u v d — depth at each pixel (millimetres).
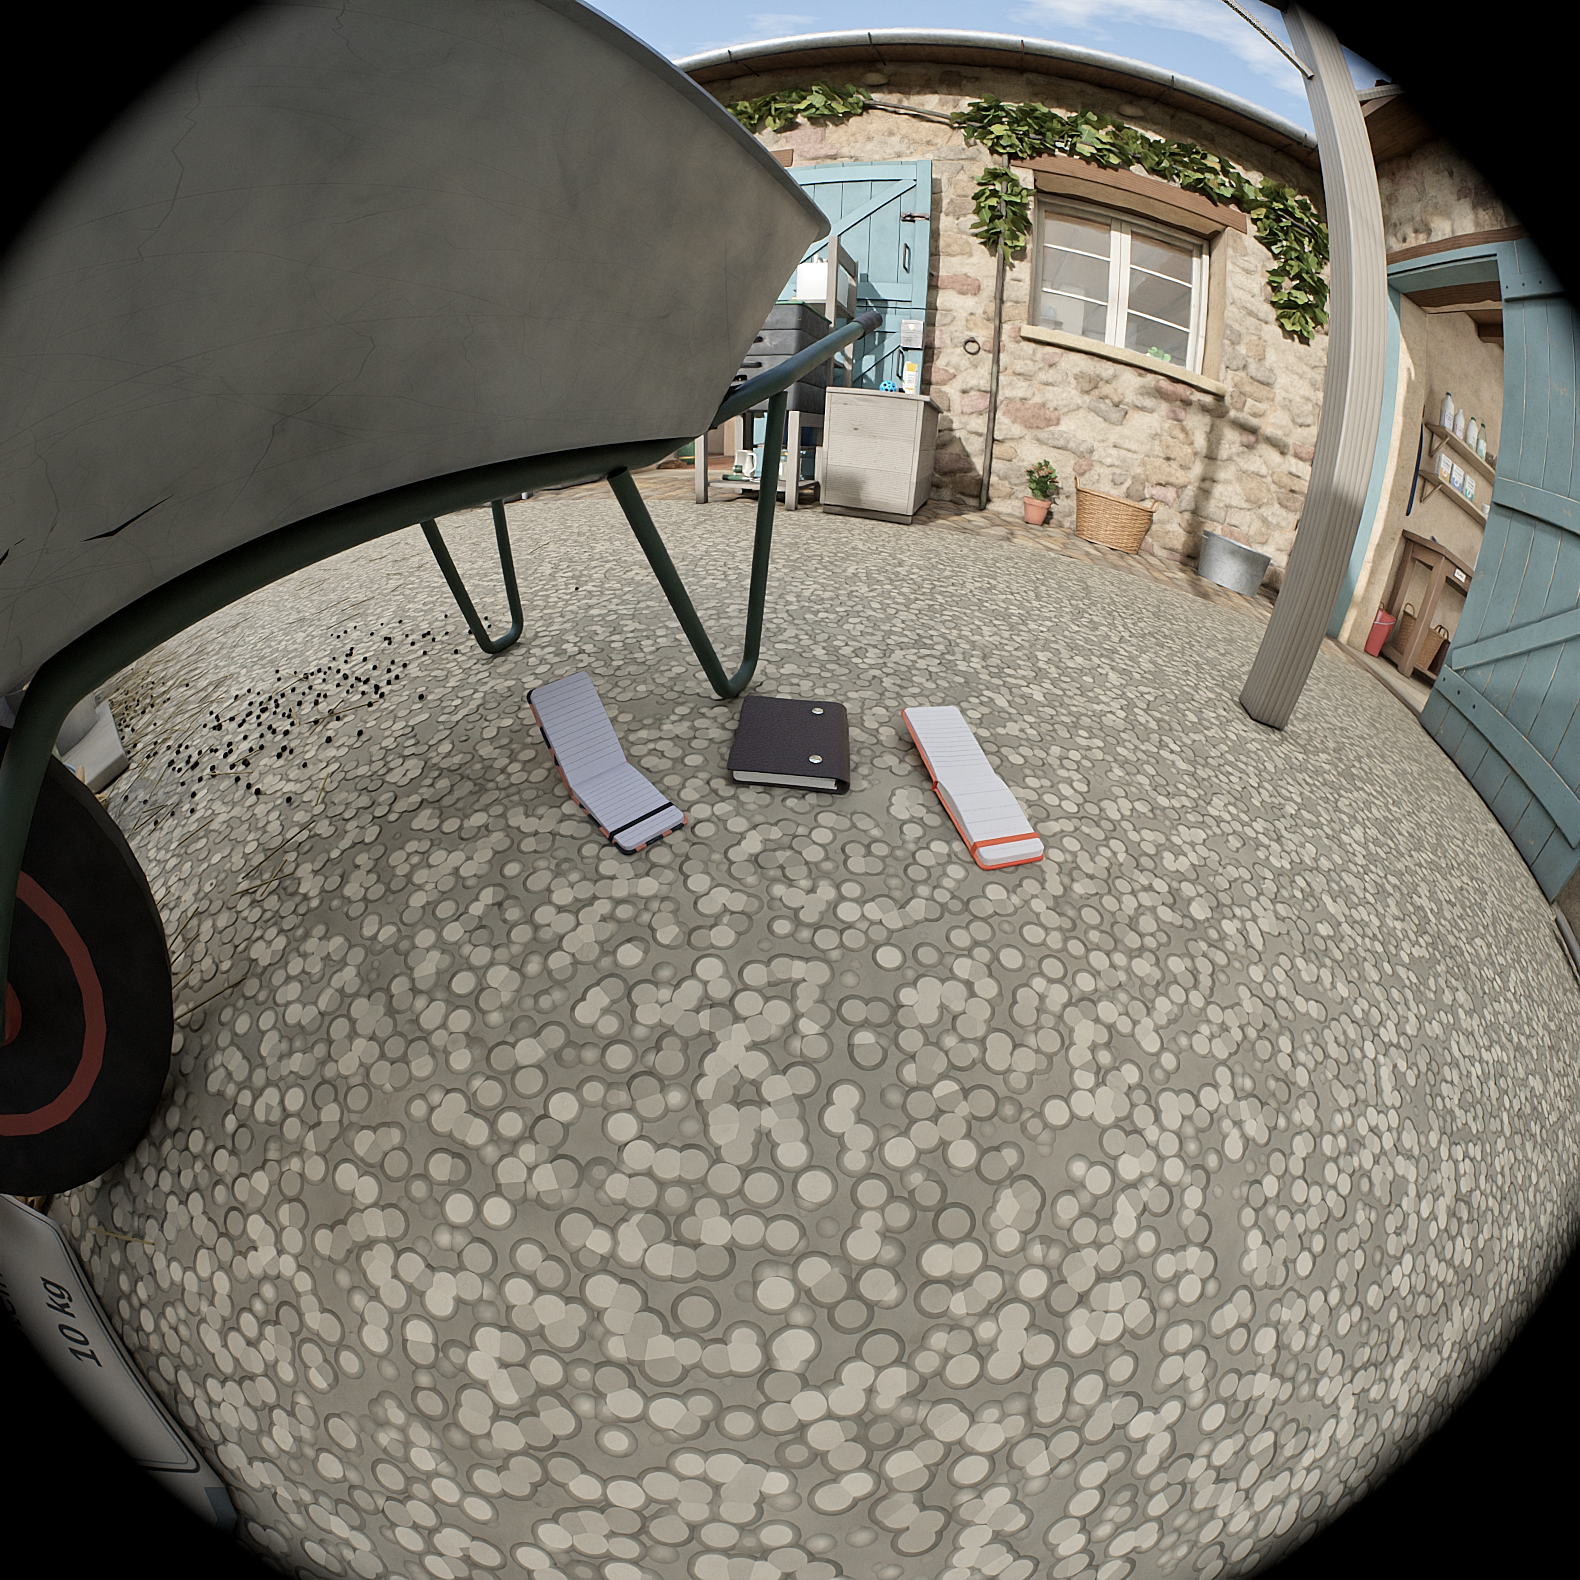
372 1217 193
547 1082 297
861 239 1794
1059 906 428
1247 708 777
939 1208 238
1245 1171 209
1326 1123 211
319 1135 225
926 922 417
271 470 126
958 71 923
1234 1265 155
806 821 511
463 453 223
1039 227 1658
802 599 1037
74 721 511
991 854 463
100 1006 138
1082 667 856
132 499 71
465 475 285
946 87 1033
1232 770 614
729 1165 264
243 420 100
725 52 926
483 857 453
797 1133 282
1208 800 554
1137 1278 174
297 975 322
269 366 96
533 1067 304
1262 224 819
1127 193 1147
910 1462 106
